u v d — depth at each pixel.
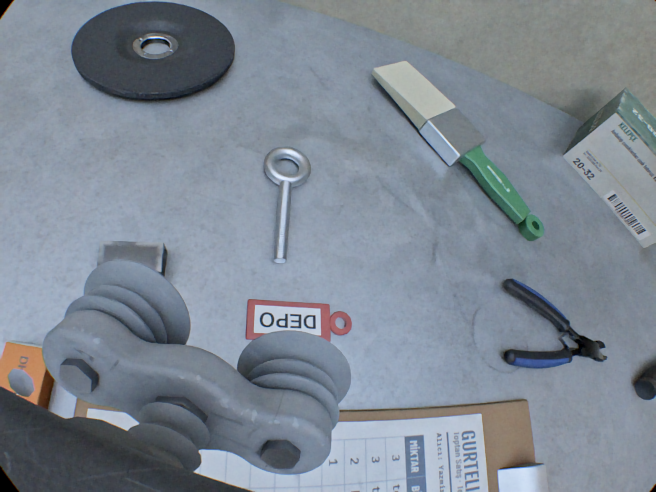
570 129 0.406
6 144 0.174
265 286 0.191
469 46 0.366
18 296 0.145
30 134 0.182
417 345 0.203
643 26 0.304
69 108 0.199
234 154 0.223
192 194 0.201
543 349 0.232
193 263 0.183
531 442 0.192
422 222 0.247
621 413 0.230
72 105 0.200
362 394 0.180
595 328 0.260
